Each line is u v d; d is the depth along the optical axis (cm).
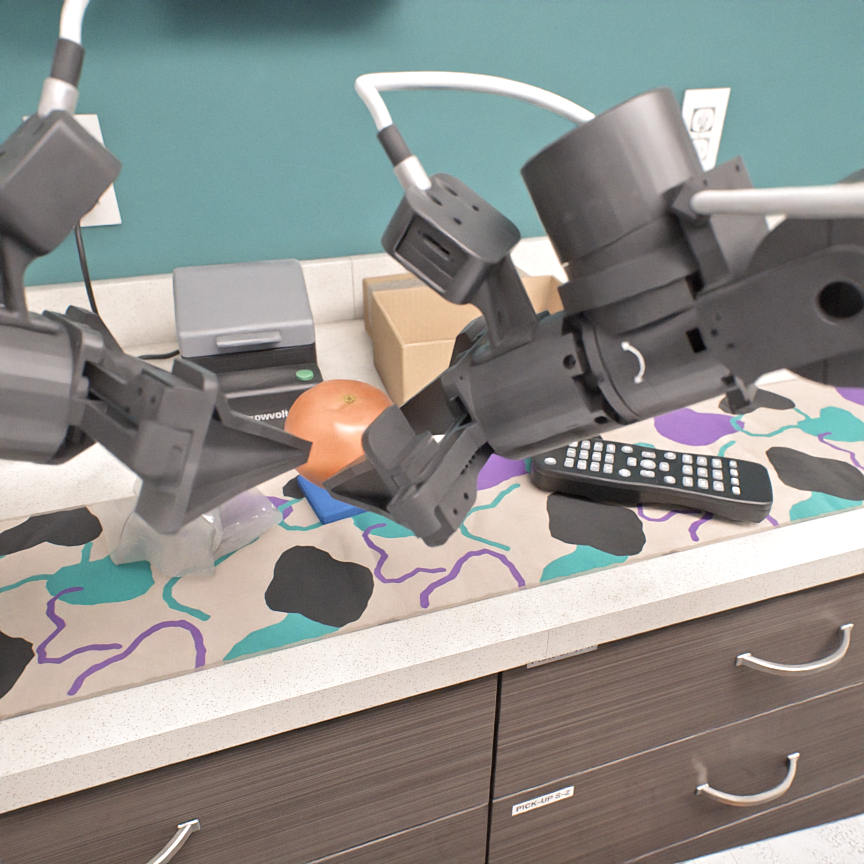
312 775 53.7
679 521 61.0
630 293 26.6
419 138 90.5
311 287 93.3
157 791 49.2
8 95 75.3
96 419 26.6
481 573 55.5
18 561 56.5
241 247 90.1
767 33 98.6
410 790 58.7
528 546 58.2
